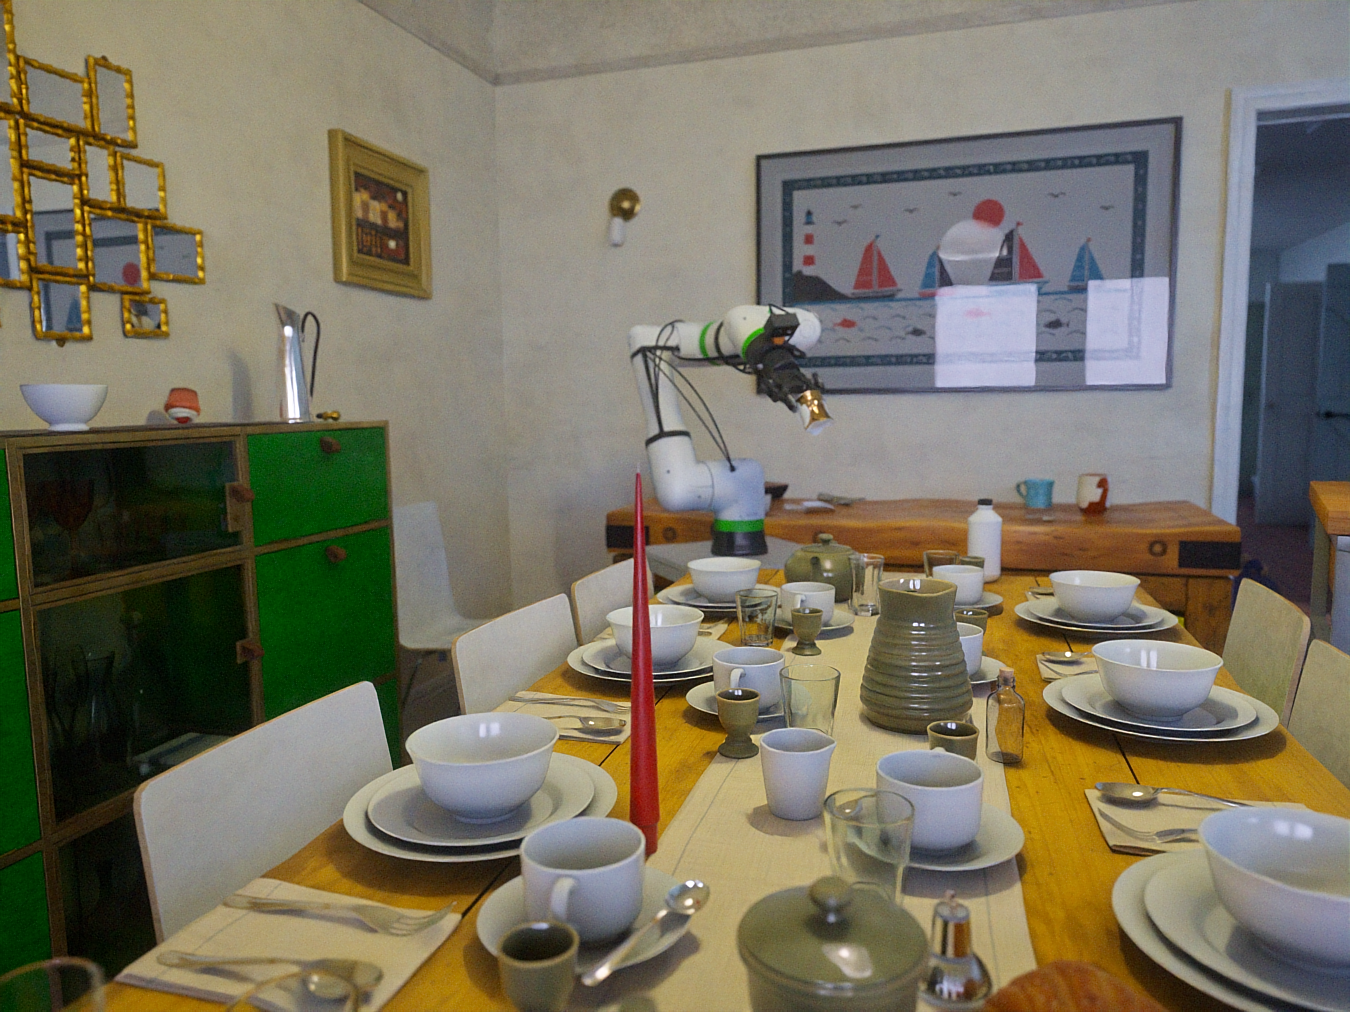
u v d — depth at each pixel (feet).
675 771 3.433
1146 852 2.767
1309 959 2.086
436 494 11.144
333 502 7.388
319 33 9.040
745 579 5.849
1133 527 8.710
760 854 2.800
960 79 10.623
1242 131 9.841
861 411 11.347
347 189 9.383
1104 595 5.169
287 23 8.626
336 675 7.464
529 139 12.208
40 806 5.116
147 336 7.178
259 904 2.515
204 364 7.786
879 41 10.830
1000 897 2.539
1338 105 9.649
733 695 3.650
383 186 9.987
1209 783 3.258
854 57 10.929
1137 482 10.543
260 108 8.327
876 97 10.906
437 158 11.021
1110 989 1.884
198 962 2.258
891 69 10.825
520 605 12.990
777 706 4.041
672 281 11.857
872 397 11.291
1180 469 10.402
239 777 3.090
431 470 11.033
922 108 10.774
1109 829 2.897
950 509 10.074
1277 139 18.719
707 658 4.641
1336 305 21.903
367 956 2.289
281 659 6.871
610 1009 2.100
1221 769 3.376
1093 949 2.304
